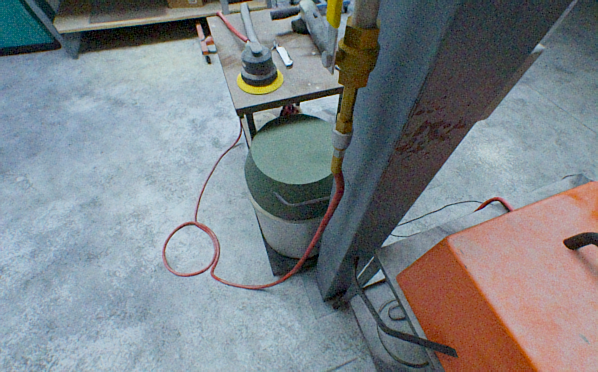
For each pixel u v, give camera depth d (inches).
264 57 28.53
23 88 79.48
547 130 75.71
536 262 13.39
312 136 31.91
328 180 30.04
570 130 75.91
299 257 46.75
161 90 81.10
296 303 48.10
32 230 54.60
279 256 48.17
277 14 35.76
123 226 55.57
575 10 119.53
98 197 59.34
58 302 47.19
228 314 46.75
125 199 59.24
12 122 71.54
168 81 83.71
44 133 69.70
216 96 80.16
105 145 68.01
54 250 52.37
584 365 11.03
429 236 24.16
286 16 36.31
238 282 49.88
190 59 90.93
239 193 60.97
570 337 11.57
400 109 10.23
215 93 80.95
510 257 13.50
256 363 42.82
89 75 84.18
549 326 11.78
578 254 13.71
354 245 22.67
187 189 61.18
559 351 11.26
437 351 18.30
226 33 38.26
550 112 80.18
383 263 22.64
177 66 88.41
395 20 9.06
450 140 12.77
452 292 14.74
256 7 95.59
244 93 30.65
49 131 70.15
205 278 50.11
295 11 36.29
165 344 43.96
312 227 36.04
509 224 14.56
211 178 63.10
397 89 10.05
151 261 51.61
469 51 8.16
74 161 64.83
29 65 85.89
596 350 11.34
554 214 15.00
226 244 54.02
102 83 82.16
